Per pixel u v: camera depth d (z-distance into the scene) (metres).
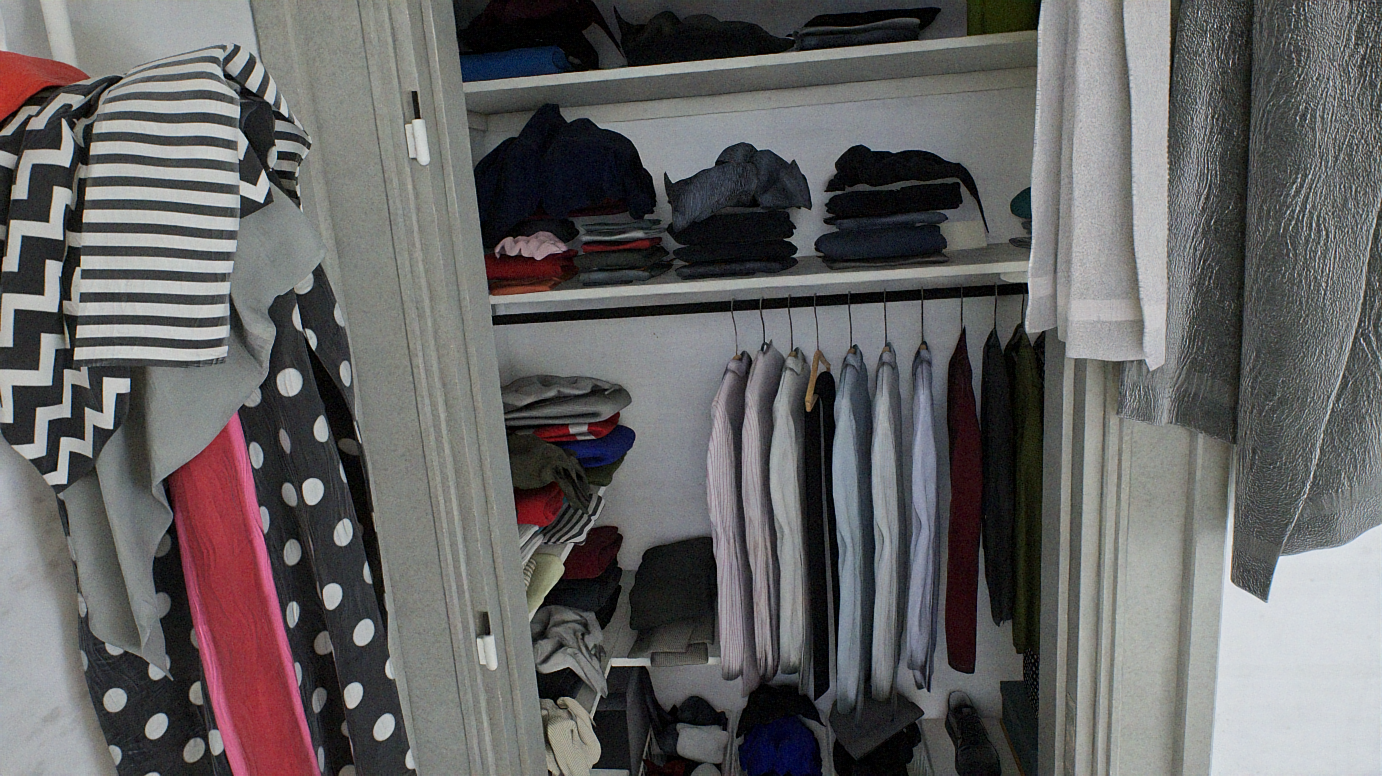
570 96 2.000
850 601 1.916
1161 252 0.836
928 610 1.929
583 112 2.228
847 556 1.886
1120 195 0.870
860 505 1.922
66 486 0.622
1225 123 0.891
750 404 1.853
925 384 1.835
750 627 2.066
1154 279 0.836
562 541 1.698
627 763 2.311
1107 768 1.137
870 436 2.273
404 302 1.086
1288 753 1.124
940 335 2.283
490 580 1.205
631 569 2.526
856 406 2.073
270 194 0.647
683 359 2.368
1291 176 0.835
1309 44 0.812
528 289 1.863
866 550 2.214
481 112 2.200
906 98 2.159
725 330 2.338
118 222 0.595
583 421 2.006
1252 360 0.888
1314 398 0.871
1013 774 2.272
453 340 1.114
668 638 2.065
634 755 2.354
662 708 2.539
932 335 2.285
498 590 1.232
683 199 1.807
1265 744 1.125
